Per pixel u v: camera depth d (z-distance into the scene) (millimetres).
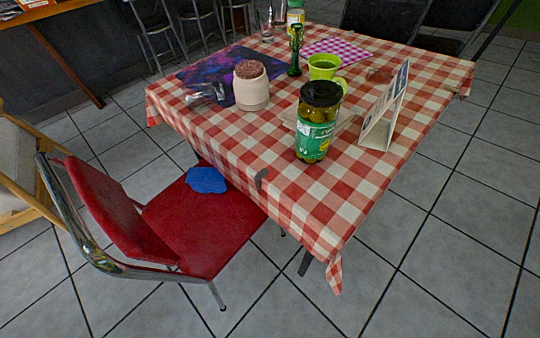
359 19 1069
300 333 868
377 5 999
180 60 2467
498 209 1115
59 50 1759
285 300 942
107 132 1762
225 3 2052
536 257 967
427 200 1176
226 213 726
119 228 373
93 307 984
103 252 308
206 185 732
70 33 1751
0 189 983
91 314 967
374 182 424
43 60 1724
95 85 2065
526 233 1032
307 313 907
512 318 844
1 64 1581
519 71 1829
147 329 916
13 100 1725
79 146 1682
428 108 544
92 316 962
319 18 2917
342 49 766
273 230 1141
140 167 1494
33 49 1654
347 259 1024
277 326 887
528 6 2005
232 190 781
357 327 865
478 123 1497
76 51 1836
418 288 930
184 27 2359
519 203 1125
